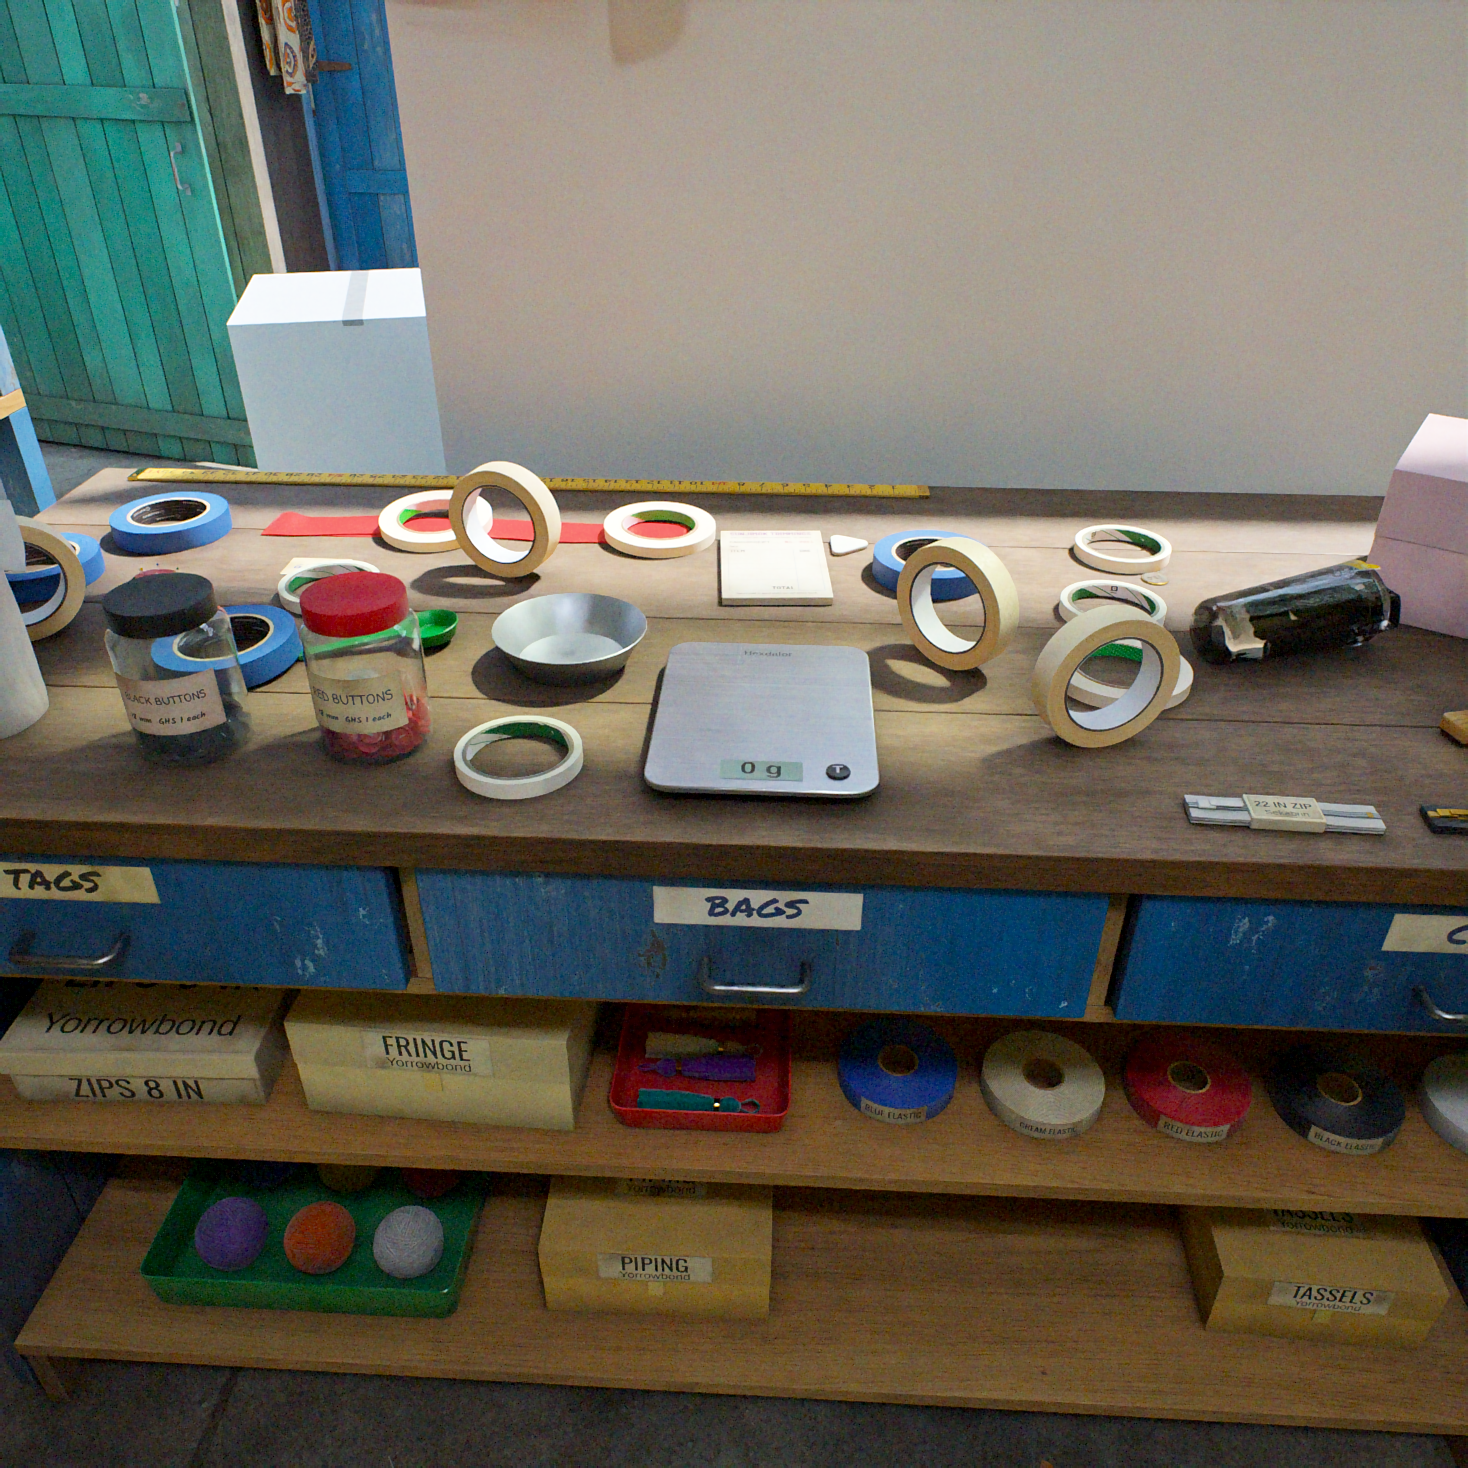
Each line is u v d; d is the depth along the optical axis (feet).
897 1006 2.960
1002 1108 3.701
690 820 2.745
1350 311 4.712
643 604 3.700
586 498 4.461
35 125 11.329
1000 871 2.672
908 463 5.108
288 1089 3.833
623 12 4.262
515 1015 3.574
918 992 2.931
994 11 4.219
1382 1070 3.805
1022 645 3.476
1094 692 3.166
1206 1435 4.255
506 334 4.880
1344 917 2.734
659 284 4.754
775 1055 3.950
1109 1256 4.417
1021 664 3.379
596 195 4.587
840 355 4.876
